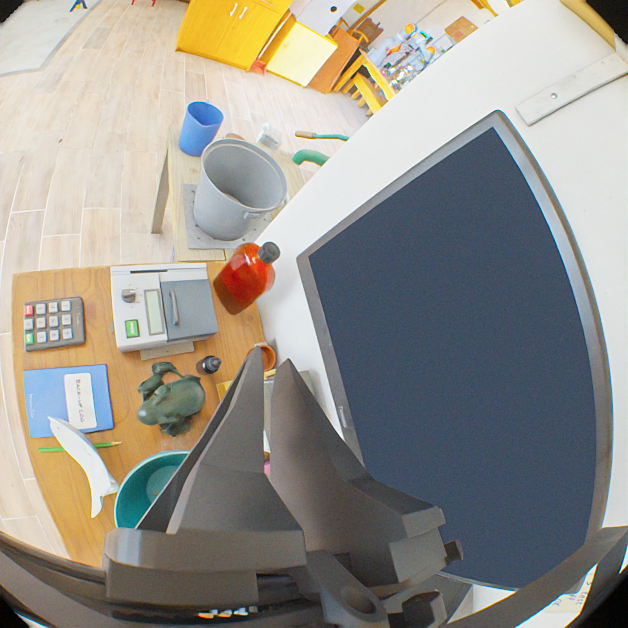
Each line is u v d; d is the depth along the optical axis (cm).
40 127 83.6
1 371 60.9
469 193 15.2
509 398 14.4
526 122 14.7
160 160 128.5
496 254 14.5
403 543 5.0
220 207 53.5
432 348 19.1
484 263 15.2
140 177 118.8
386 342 22.7
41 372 28.6
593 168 11.6
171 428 36.3
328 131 256.8
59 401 29.3
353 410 26.9
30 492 53.7
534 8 8.4
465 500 16.7
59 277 34.4
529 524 11.9
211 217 57.7
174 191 62.8
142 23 143.1
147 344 36.8
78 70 100.1
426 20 286.0
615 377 12.0
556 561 9.0
